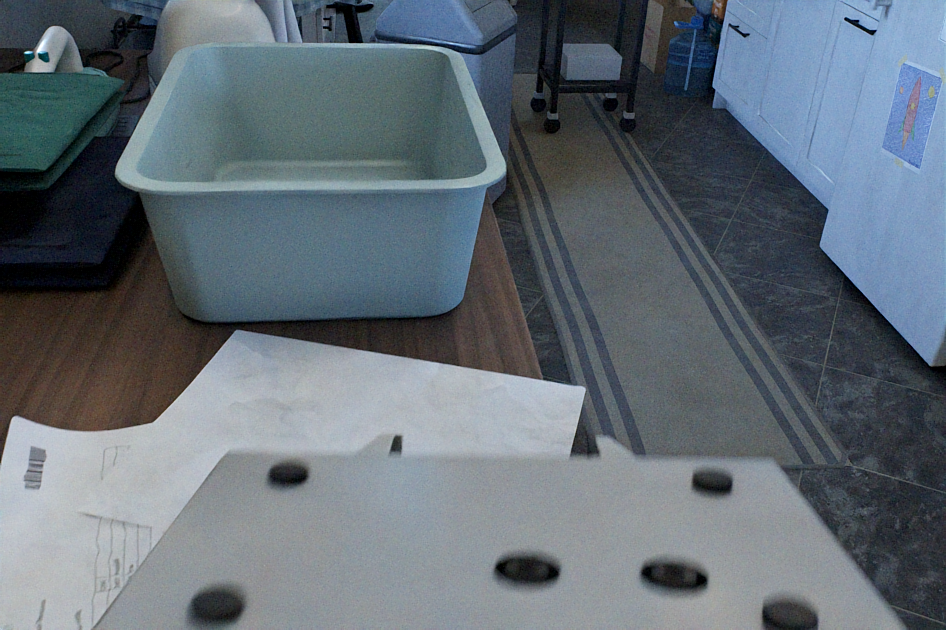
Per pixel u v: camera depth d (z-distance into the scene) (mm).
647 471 145
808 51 3426
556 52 3795
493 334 745
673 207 3388
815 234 3258
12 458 568
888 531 1999
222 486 137
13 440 577
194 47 941
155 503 557
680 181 3611
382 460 148
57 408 638
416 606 106
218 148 982
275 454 150
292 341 721
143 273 802
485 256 859
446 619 103
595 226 3218
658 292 2838
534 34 5405
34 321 729
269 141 999
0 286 763
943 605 1828
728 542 122
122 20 2077
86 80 897
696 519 129
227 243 689
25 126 790
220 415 637
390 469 145
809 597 109
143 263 817
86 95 864
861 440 2266
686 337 2625
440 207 693
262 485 138
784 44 3619
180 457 594
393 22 2911
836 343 2644
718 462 149
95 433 614
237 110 981
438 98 986
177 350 704
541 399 672
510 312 775
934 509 2066
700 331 2657
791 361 2552
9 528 530
